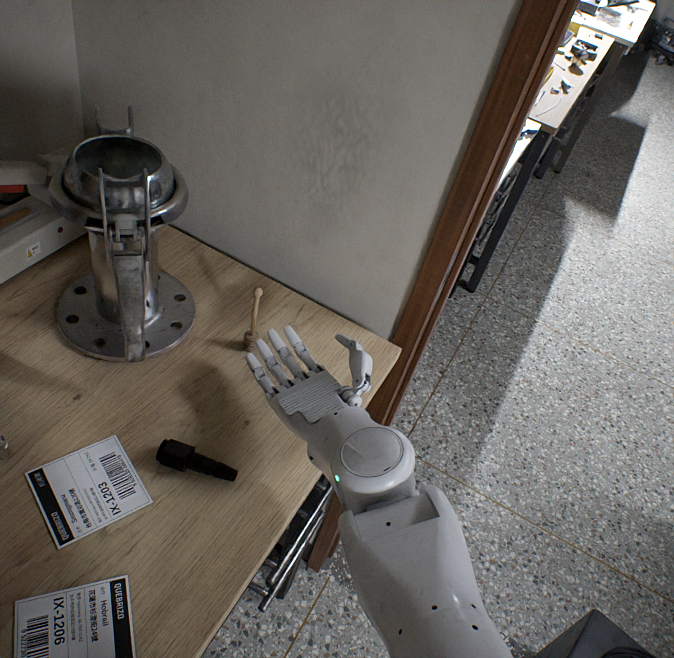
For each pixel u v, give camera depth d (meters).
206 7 0.797
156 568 0.613
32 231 0.842
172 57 0.868
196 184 0.988
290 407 0.668
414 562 0.461
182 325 0.841
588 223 3.106
